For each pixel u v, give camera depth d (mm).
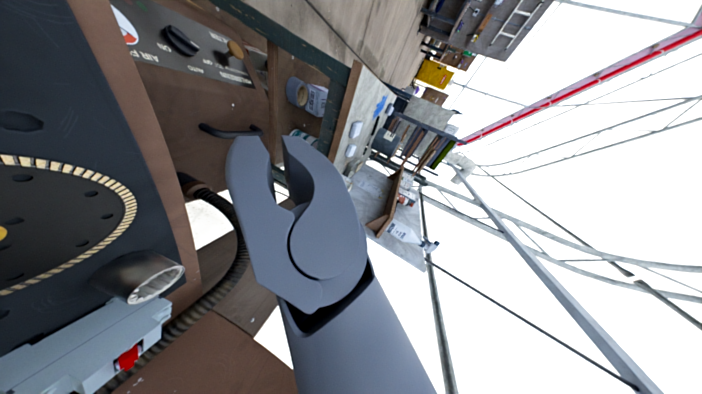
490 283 1508
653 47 7138
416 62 6891
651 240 2610
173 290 315
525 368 1064
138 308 240
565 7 7299
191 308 335
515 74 8201
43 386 190
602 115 5645
